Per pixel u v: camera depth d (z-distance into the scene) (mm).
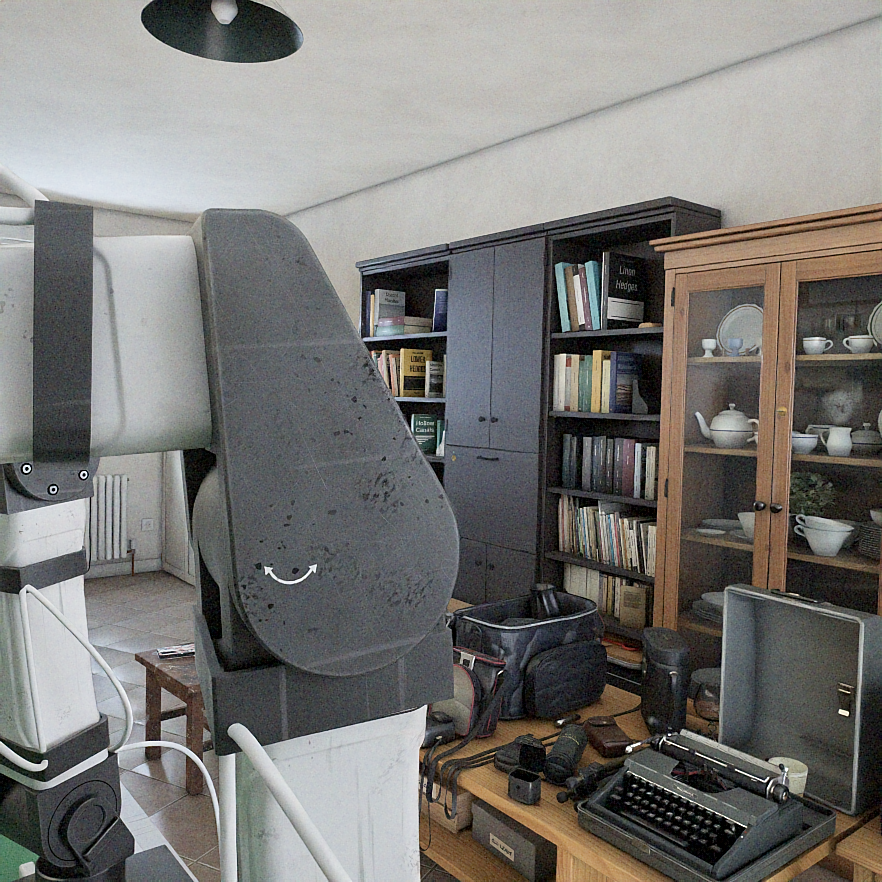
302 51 2990
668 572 2792
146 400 204
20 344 197
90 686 590
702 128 3130
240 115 3702
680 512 2756
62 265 194
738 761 1670
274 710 215
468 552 3749
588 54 2957
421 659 236
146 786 2774
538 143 3821
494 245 3607
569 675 2230
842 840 1628
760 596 1894
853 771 1714
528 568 3441
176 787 2772
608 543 3161
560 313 3333
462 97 3413
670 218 2895
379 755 239
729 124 3040
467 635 2229
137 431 205
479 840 2247
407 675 234
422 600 224
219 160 4436
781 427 2466
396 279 4592
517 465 3488
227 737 209
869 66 2642
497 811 2219
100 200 5455
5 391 197
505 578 3554
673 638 2159
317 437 209
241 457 201
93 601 5149
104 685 3704
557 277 3343
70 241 195
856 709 1707
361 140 4026
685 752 1707
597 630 2560
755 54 2923
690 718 2234
